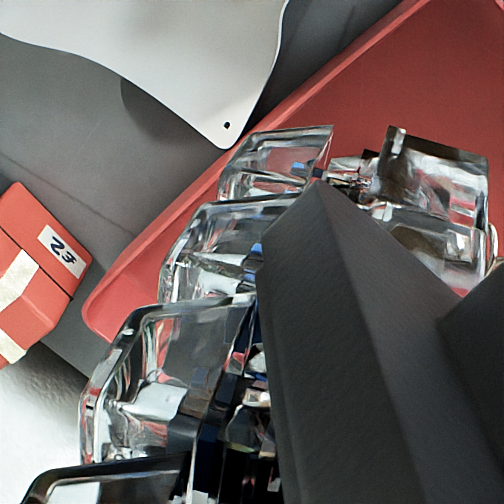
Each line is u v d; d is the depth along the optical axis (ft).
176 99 1.126
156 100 1.143
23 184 1.237
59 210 1.274
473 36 1.059
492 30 1.052
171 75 1.103
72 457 1.490
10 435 1.391
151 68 1.092
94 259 1.343
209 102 1.127
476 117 1.148
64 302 1.228
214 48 1.076
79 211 1.276
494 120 1.150
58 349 1.481
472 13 1.035
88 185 1.243
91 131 1.176
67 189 1.247
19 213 1.202
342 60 0.972
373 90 1.123
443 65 1.093
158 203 1.268
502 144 1.177
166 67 1.094
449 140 1.176
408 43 1.071
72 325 1.442
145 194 1.257
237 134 1.146
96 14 0.987
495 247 0.309
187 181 1.241
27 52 1.076
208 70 1.099
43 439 1.451
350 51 0.987
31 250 1.199
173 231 1.294
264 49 1.060
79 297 1.398
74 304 1.409
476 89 1.117
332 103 1.139
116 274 1.174
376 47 1.076
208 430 0.203
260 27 1.037
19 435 1.408
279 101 1.147
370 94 1.128
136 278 1.352
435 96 1.127
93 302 1.236
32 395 1.476
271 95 1.140
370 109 1.145
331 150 1.193
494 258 0.310
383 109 1.144
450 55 1.081
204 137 1.188
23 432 1.419
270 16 1.014
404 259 0.174
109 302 1.289
